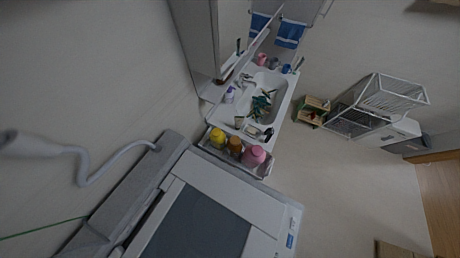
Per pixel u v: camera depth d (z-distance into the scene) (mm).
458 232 1194
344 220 1223
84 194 313
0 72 154
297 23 806
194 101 594
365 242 1145
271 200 399
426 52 953
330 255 1097
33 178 220
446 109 1159
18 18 150
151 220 368
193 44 357
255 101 1081
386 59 1084
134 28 258
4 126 173
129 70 284
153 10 275
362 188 1367
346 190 1354
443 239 1167
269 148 739
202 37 325
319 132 1698
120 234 345
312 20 806
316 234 1166
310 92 1671
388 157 1545
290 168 1457
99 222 320
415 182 1408
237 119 697
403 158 1535
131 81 298
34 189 227
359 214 1250
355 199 1314
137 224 400
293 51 1000
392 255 991
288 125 1743
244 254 336
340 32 1086
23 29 156
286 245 362
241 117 679
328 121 1538
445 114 1191
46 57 179
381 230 1190
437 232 1191
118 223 320
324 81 1474
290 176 1413
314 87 1590
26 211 230
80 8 187
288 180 1392
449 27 826
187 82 487
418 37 915
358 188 1366
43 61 178
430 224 1221
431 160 1364
